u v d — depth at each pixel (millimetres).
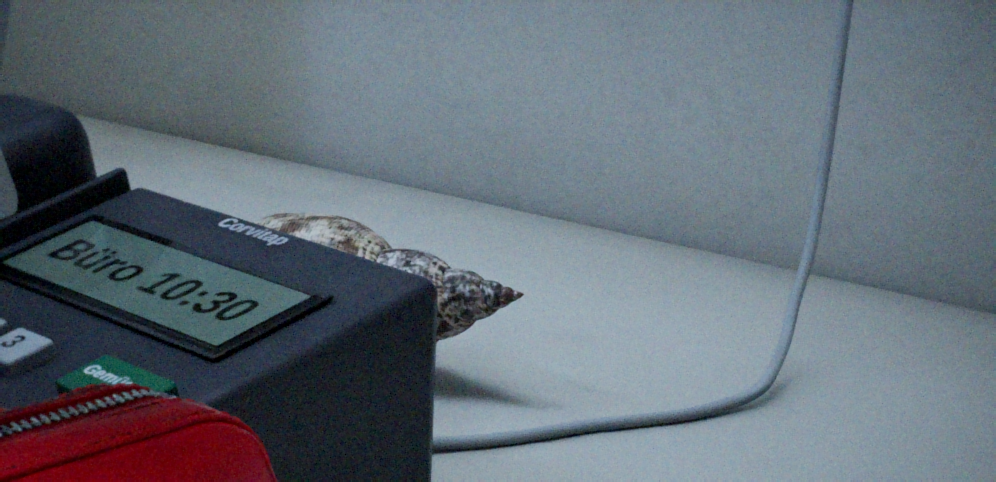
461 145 1003
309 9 1049
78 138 682
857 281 886
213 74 1095
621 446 679
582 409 712
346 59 1039
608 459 667
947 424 712
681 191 933
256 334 571
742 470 662
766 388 724
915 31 854
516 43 976
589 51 952
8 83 1193
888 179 871
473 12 988
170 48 1112
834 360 777
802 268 756
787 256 905
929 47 852
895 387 749
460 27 994
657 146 937
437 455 664
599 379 744
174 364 568
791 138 896
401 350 585
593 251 915
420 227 944
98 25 1142
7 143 668
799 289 754
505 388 730
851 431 701
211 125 1102
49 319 605
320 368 568
